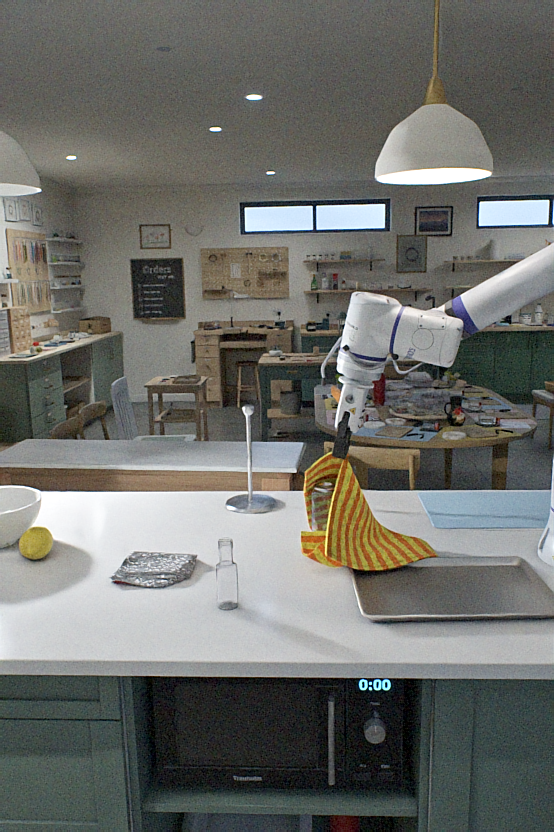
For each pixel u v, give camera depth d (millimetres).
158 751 1402
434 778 1315
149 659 1198
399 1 2789
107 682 1307
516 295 1437
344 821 1718
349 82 3967
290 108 4564
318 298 8537
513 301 1445
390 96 4304
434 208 8261
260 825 1790
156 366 8816
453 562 1550
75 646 1245
